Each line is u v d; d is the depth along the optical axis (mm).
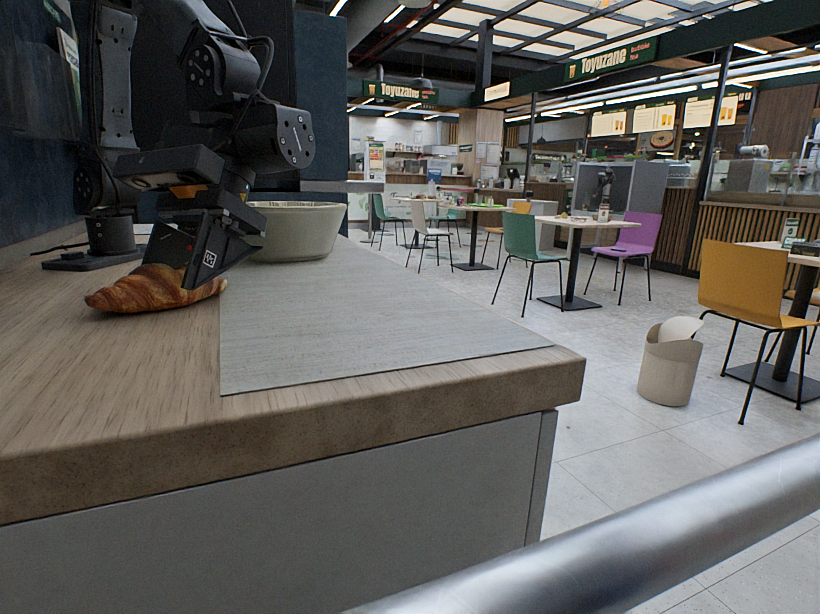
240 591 272
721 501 140
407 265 5388
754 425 1949
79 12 526
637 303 3956
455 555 341
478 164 9684
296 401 260
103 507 225
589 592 112
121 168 435
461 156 10095
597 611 112
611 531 126
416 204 4809
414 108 11321
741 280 1936
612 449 1752
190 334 363
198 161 393
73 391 262
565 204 6985
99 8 520
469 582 109
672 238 5359
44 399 251
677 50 5033
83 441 214
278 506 266
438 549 332
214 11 1164
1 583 214
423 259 5823
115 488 225
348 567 302
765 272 1839
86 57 522
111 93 570
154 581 247
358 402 269
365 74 11174
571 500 1462
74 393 260
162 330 370
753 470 154
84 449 214
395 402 279
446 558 338
